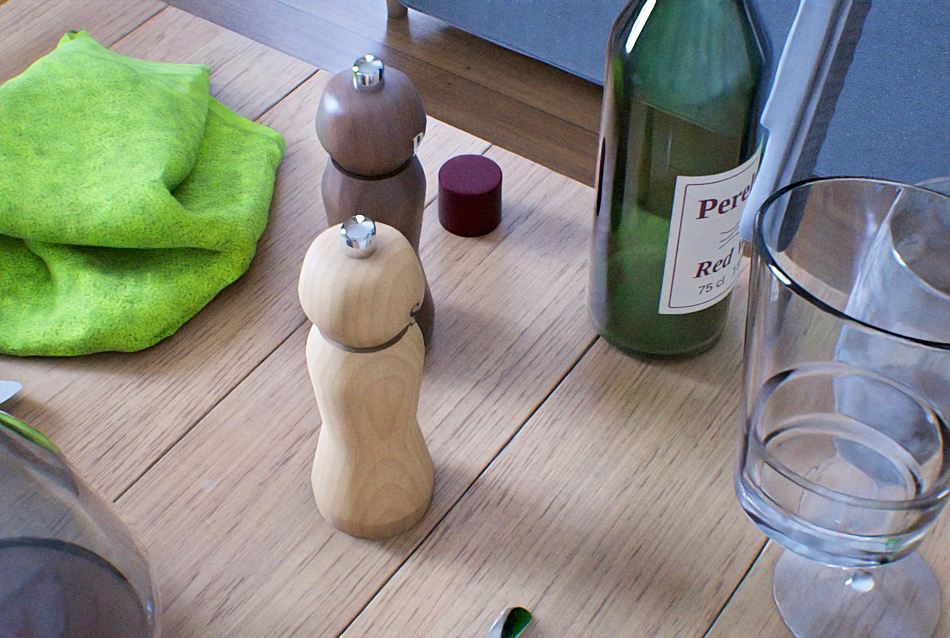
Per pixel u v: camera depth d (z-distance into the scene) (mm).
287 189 823
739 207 668
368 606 629
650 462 684
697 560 644
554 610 627
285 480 678
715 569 641
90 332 720
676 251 673
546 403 710
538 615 625
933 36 1655
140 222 728
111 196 736
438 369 727
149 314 726
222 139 837
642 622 622
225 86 892
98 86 791
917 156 1768
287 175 832
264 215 768
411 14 2284
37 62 804
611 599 630
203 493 673
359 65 632
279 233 798
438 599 631
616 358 731
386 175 658
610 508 665
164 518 662
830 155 1852
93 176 748
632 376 722
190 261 750
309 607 629
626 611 626
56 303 743
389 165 647
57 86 787
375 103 632
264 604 630
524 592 634
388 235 572
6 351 729
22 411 708
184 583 637
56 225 733
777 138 427
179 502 669
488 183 780
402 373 591
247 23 2271
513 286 768
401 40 2234
